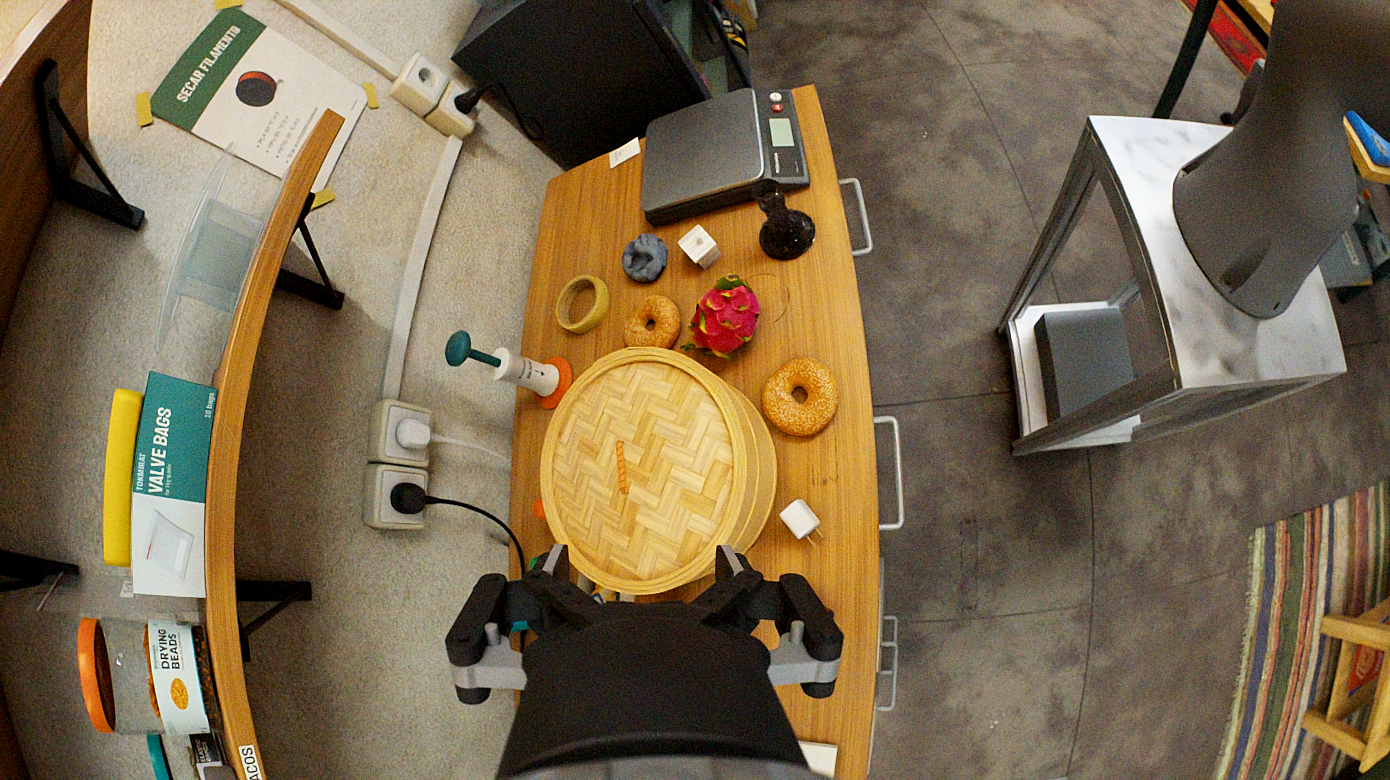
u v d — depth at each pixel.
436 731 0.477
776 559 0.469
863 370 0.471
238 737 0.130
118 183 0.153
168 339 0.242
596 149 0.864
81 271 0.130
